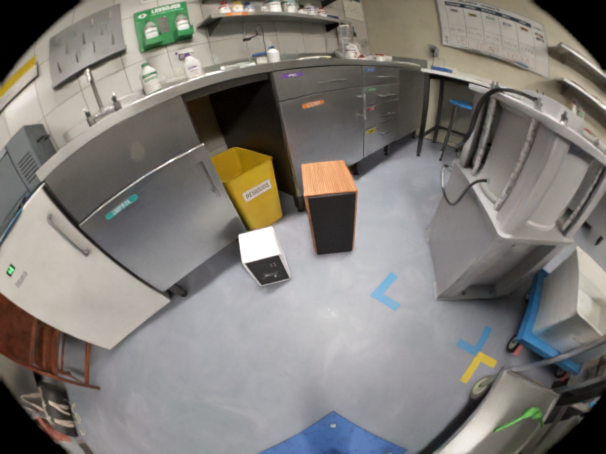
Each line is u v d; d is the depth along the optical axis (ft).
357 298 2.756
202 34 1.973
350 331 2.437
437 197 4.001
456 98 4.325
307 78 2.222
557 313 1.050
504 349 1.701
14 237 0.615
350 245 3.177
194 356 2.288
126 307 2.182
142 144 1.455
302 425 1.557
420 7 2.094
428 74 3.227
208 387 1.952
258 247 2.613
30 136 0.619
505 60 1.981
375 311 2.584
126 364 2.051
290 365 2.187
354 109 3.225
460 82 3.675
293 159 2.988
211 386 1.967
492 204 1.574
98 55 0.945
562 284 1.224
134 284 2.181
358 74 2.728
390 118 4.223
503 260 1.920
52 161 0.784
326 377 2.031
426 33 2.978
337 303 2.742
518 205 1.104
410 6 2.238
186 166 1.936
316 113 2.735
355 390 1.857
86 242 1.471
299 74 2.103
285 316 2.685
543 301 1.504
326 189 2.436
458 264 2.078
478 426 0.736
